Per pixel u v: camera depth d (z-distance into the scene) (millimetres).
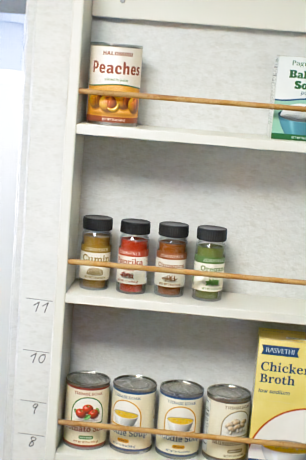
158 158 1391
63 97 1370
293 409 1358
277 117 1295
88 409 1379
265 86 1363
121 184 1401
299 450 1367
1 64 5778
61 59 1361
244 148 1380
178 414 1370
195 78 1368
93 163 1399
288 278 1408
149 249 1415
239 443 1381
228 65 1362
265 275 1409
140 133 1287
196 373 1442
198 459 1389
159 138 1286
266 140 1277
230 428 1370
